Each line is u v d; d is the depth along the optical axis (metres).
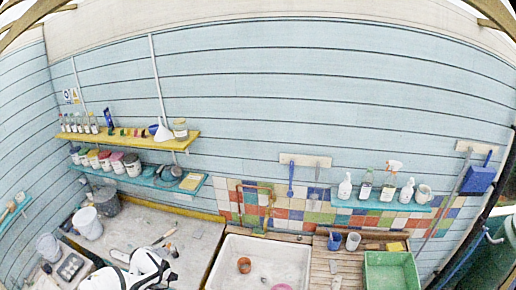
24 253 1.064
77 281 1.167
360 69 0.894
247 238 1.456
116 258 1.265
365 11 0.772
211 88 1.113
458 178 0.949
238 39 0.958
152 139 1.199
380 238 1.306
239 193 1.431
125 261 1.240
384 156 1.065
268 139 1.184
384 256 1.096
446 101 0.834
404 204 1.050
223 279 1.373
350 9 0.786
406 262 1.064
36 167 1.311
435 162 0.996
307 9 0.832
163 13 0.968
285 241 1.419
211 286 1.178
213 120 1.206
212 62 1.042
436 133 0.924
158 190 1.635
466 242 1.079
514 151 0.688
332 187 1.231
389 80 0.882
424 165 1.024
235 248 1.540
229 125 1.198
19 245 1.028
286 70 0.982
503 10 0.183
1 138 0.929
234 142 1.244
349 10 0.789
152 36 1.033
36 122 1.287
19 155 1.130
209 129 1.241
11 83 0.960
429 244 1.286
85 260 1.346
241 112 1.143
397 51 0.807
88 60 1.197
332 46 0.878
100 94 1.312
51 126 1.449
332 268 1.177
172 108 1.230
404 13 0.723
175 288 1.145
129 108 1.308
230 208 1.527
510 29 0.200
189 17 0.957
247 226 1.581
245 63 1.009
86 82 1.292
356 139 1.061
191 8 0.932
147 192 1.690
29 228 1.183
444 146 0.940
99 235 1.442
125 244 1.409
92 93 1.327
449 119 0.868
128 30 1.050
